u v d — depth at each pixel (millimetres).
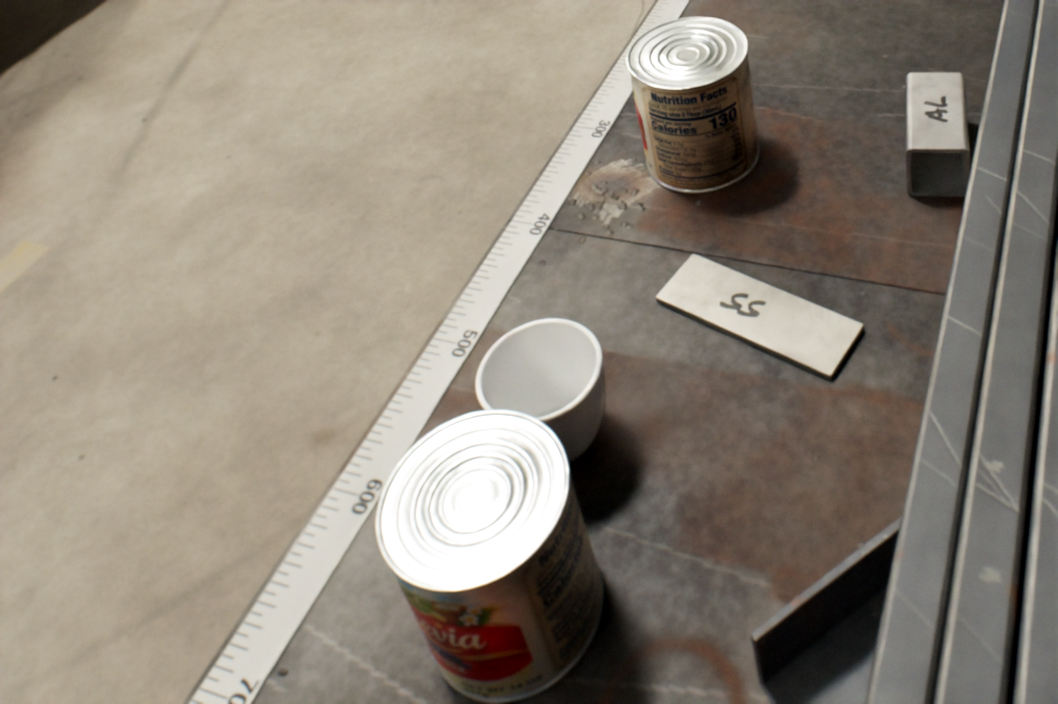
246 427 1675
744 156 725
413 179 2139
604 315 641
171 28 2743
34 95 2544
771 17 894
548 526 436
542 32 2546
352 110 2359
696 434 566
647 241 689
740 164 724
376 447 578
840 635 469
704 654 472
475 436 476
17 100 2533
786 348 601
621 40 2482
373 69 2488
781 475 541
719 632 479
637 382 598
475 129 2256
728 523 522
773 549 509
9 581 1497
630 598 496
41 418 1732
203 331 1854
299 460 1614
